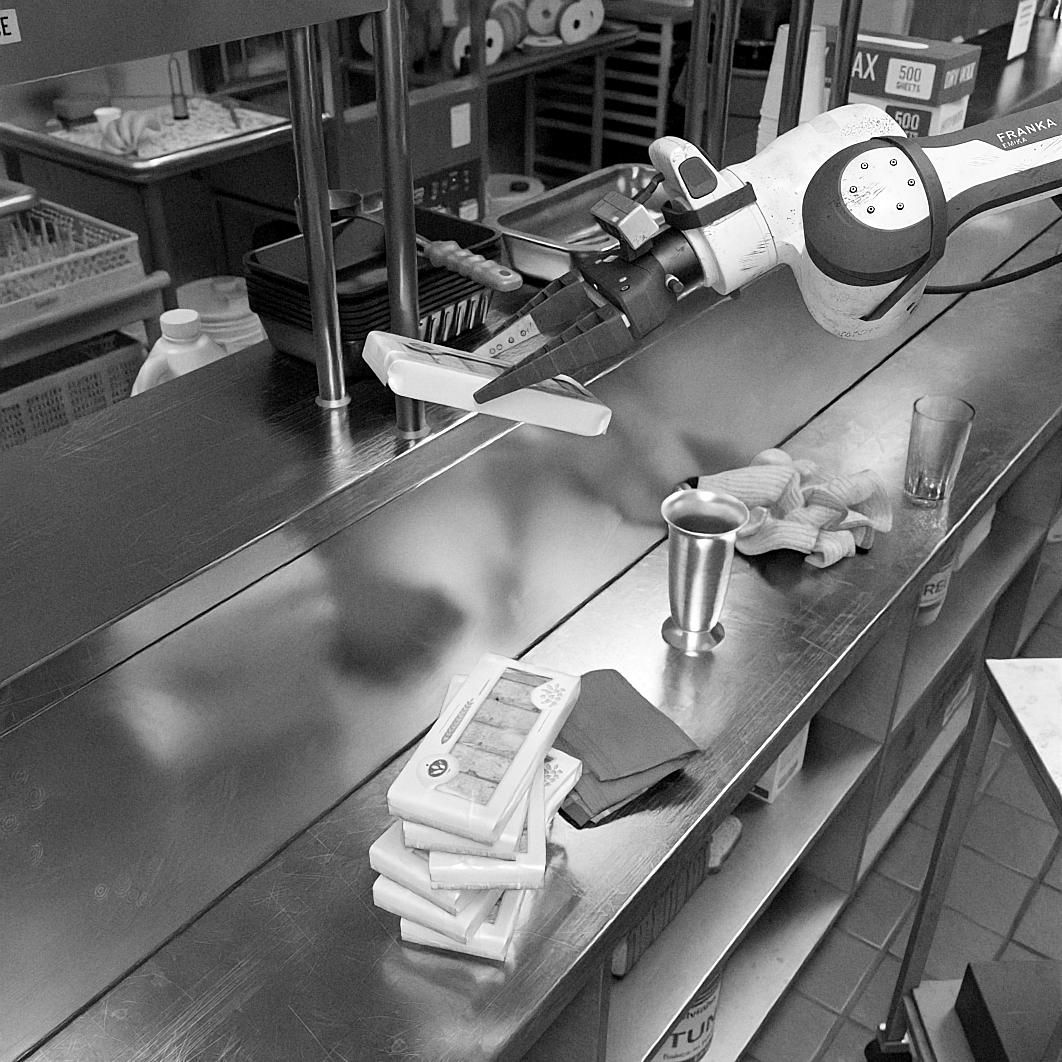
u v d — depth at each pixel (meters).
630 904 1.056
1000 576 2.168
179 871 1.002
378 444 1.066
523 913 1.043
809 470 1.605
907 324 2.031
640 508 1.460
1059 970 1.687
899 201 0.812
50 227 2.850
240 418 1.107
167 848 0.980
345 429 1.089
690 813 1.142
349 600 1.061
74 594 0.876
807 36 1.415
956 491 1.641
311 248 1.046
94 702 0.863
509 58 4.061
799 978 2.053
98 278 2.584
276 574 0.973
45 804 0.859
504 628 1.296
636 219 0.904
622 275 0.936
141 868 0.964
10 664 0.808
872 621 1.396
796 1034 1.963
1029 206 2.386
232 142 3.075
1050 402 1.867
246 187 3.656
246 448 1.059
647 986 1.446
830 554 1.463
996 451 1.735
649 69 4.704
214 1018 0.956
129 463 1.036
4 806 0.830
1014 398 1.878
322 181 1.018
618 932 1.054
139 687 0.894
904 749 2.072
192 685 0.939
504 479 1.195
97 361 2.677
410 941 1.012
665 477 1.486
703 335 1.437
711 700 1.278
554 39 4.140
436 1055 0.929
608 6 4.476
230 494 0.994
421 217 1.312
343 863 1.089
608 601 1.426
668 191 0.969
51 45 0.656
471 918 0.969
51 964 0.919
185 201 3.982
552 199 1.457
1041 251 2.432
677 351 1.397
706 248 0.938
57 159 3.144
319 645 1.049
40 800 0.854
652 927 1.458
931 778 2.226
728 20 1.459
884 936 2.126
